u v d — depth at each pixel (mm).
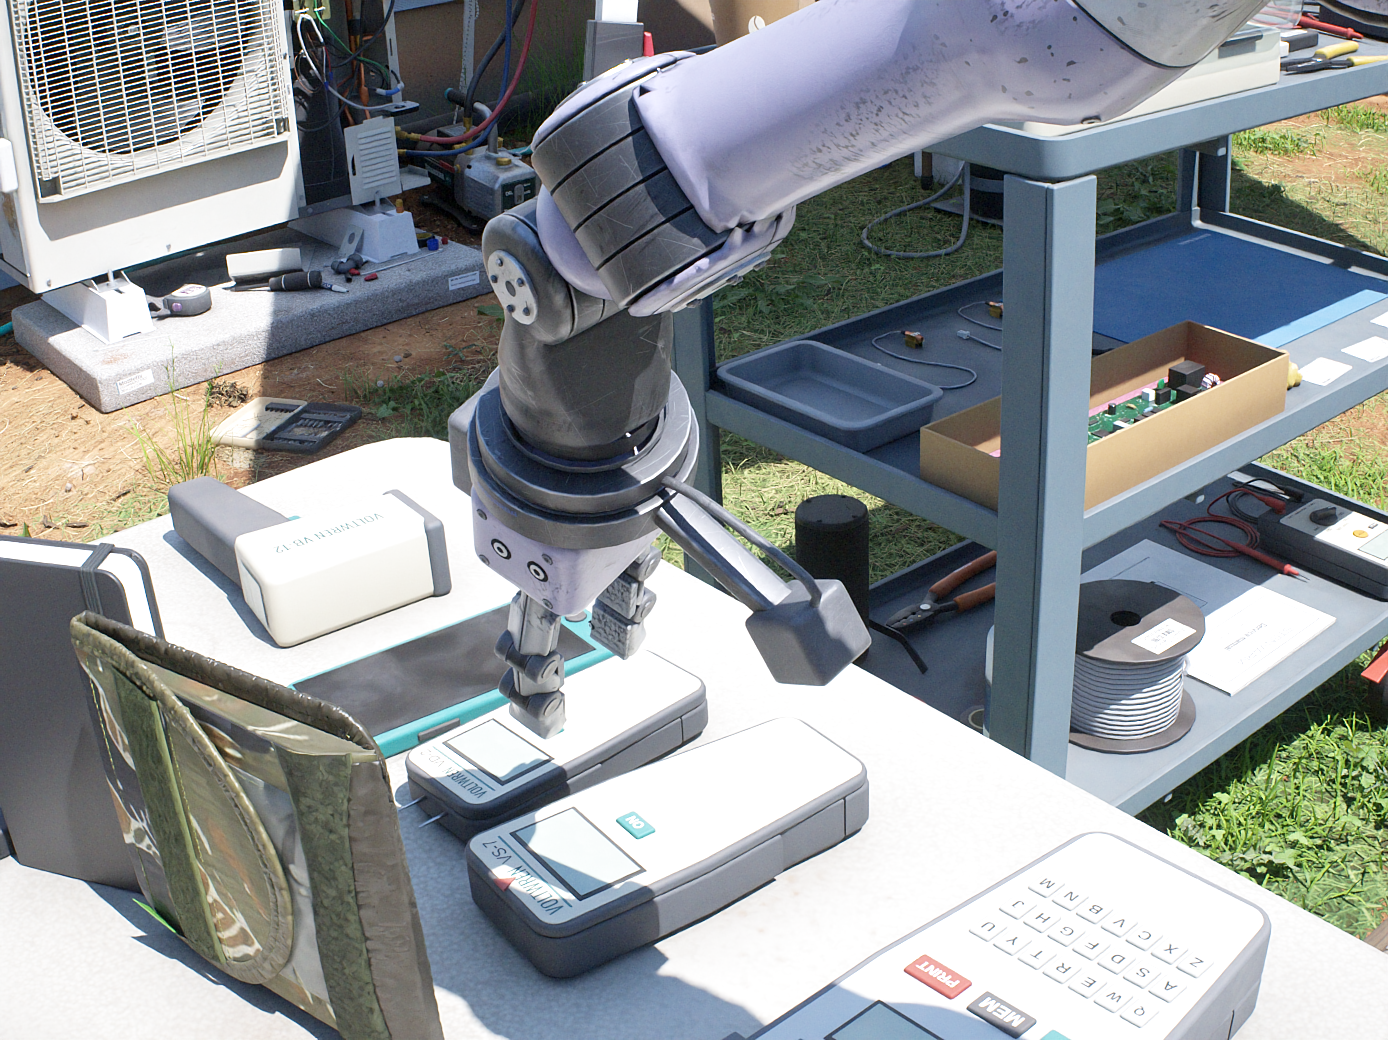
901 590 1968
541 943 616
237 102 3314
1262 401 1536
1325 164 4316
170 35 3308
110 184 3196
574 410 473
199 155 3327
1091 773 1627
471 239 3905
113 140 3292
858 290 3509
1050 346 1250
